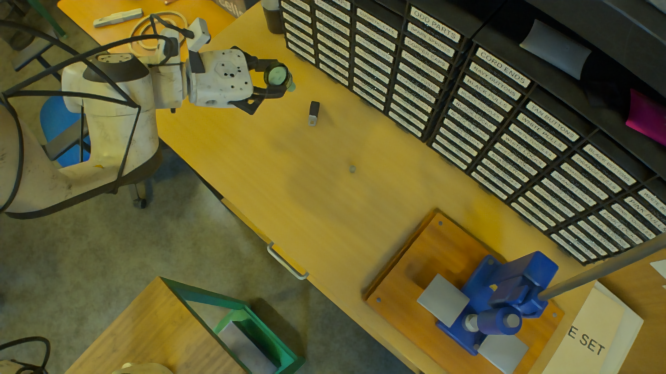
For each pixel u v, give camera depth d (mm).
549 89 525
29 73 2160
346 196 867
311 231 841
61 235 1784
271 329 1626
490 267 741
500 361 651
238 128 933
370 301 751
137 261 1735
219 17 1247
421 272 768
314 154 904
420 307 745
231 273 1710
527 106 582
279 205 863
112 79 424
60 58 2187
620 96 514
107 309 1660
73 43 2225
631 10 284
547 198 722
